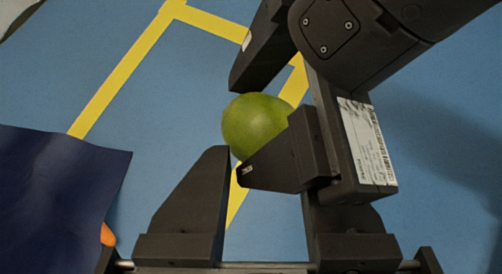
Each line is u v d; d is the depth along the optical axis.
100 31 0.584
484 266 0.366
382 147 0.129
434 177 0.411
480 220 0.384
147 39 0.560
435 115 0.441
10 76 0.574
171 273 0.126
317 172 0.120
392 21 0.107
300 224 0.412
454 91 0.451
